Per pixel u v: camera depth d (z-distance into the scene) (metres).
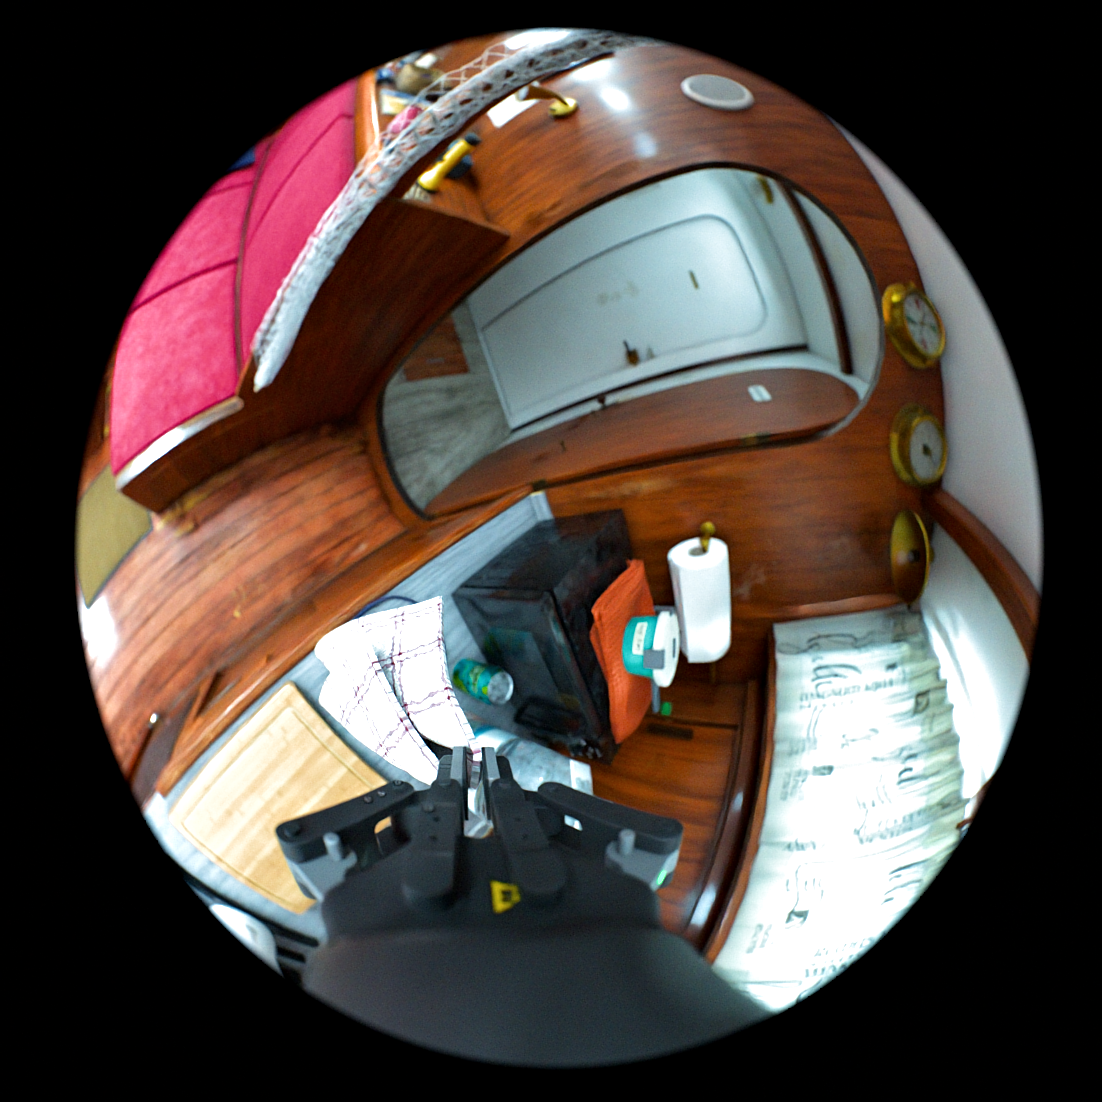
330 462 0.993
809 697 0.334
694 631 0.529
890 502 0.299
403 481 1.307
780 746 0.293
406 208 0.235
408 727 0.134
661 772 0.564
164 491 0.286
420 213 0.263
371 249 0.290
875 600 0.375
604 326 1.354
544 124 0.213
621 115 0.155
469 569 0.576
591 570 0.491
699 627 0.520
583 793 0.089
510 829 0.061
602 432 0.876
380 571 0.613
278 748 0.218
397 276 0.413
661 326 1.210
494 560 0.594
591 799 0.085
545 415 1.780
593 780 0.608
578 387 1.594
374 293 0.425
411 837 0.068
